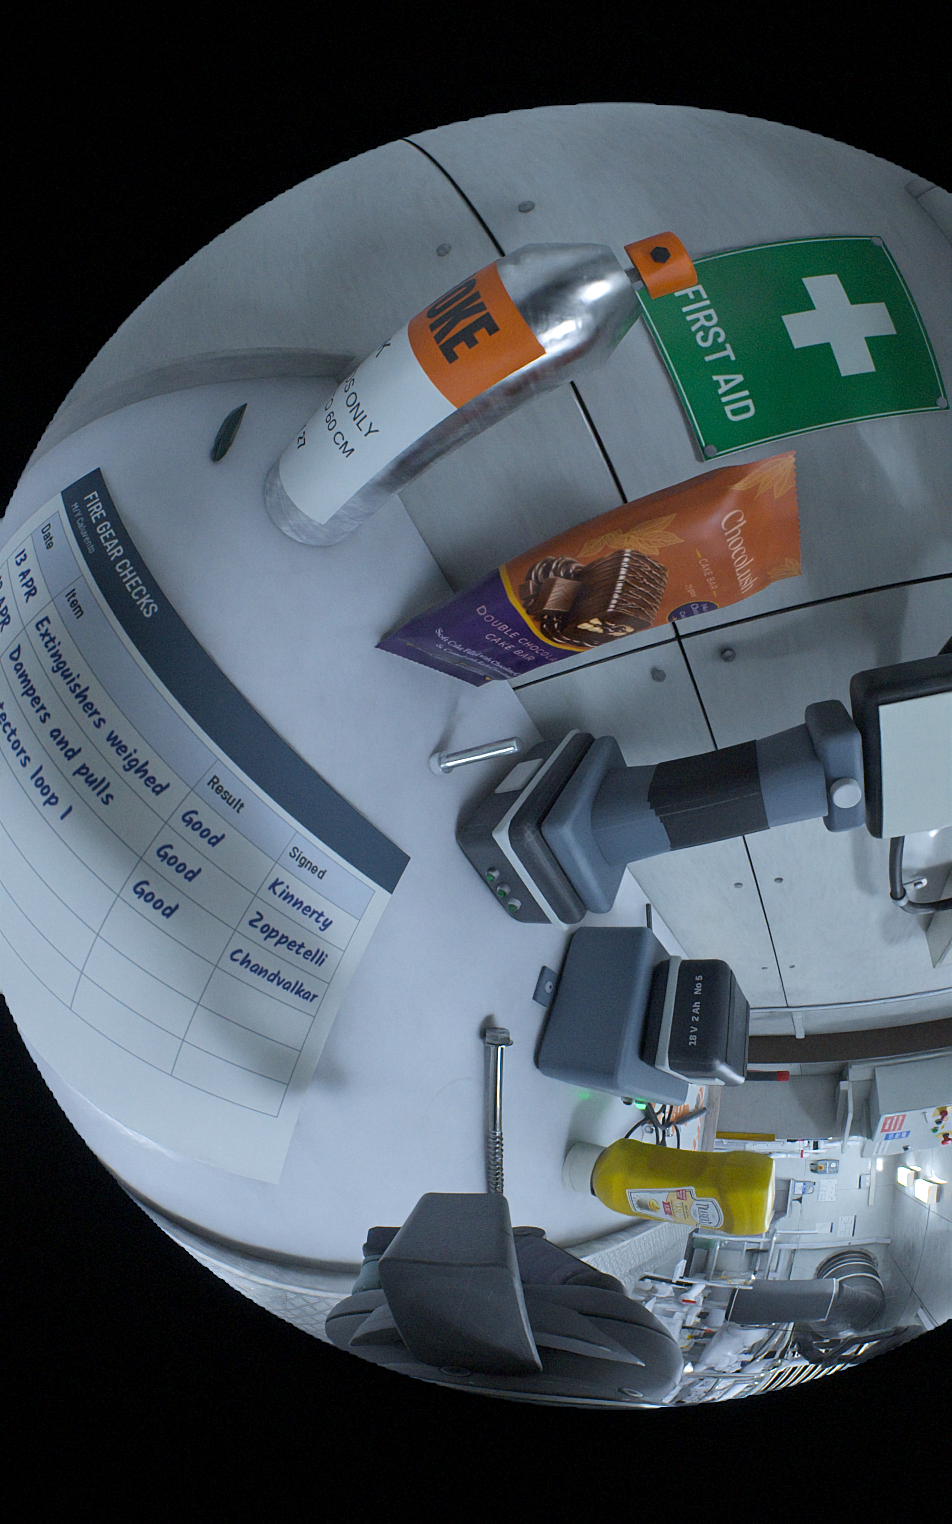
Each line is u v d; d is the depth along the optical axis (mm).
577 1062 200
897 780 167
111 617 61
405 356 79
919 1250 1045
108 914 52
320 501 119
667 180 60
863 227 57
